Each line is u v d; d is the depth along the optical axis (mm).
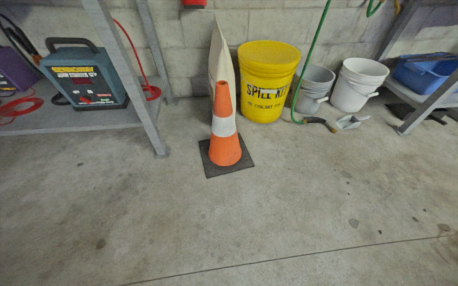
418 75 1163
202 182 934
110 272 674
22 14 966
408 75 1223
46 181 917
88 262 694
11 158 1007
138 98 760
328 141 1154
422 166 1040
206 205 852
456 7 1234
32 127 864
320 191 916
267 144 1124
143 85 1120
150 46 1065
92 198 861
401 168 1026
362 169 1014
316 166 1020
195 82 1357
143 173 961
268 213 834
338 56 1360
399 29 1196
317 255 725
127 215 812
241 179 952
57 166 978
